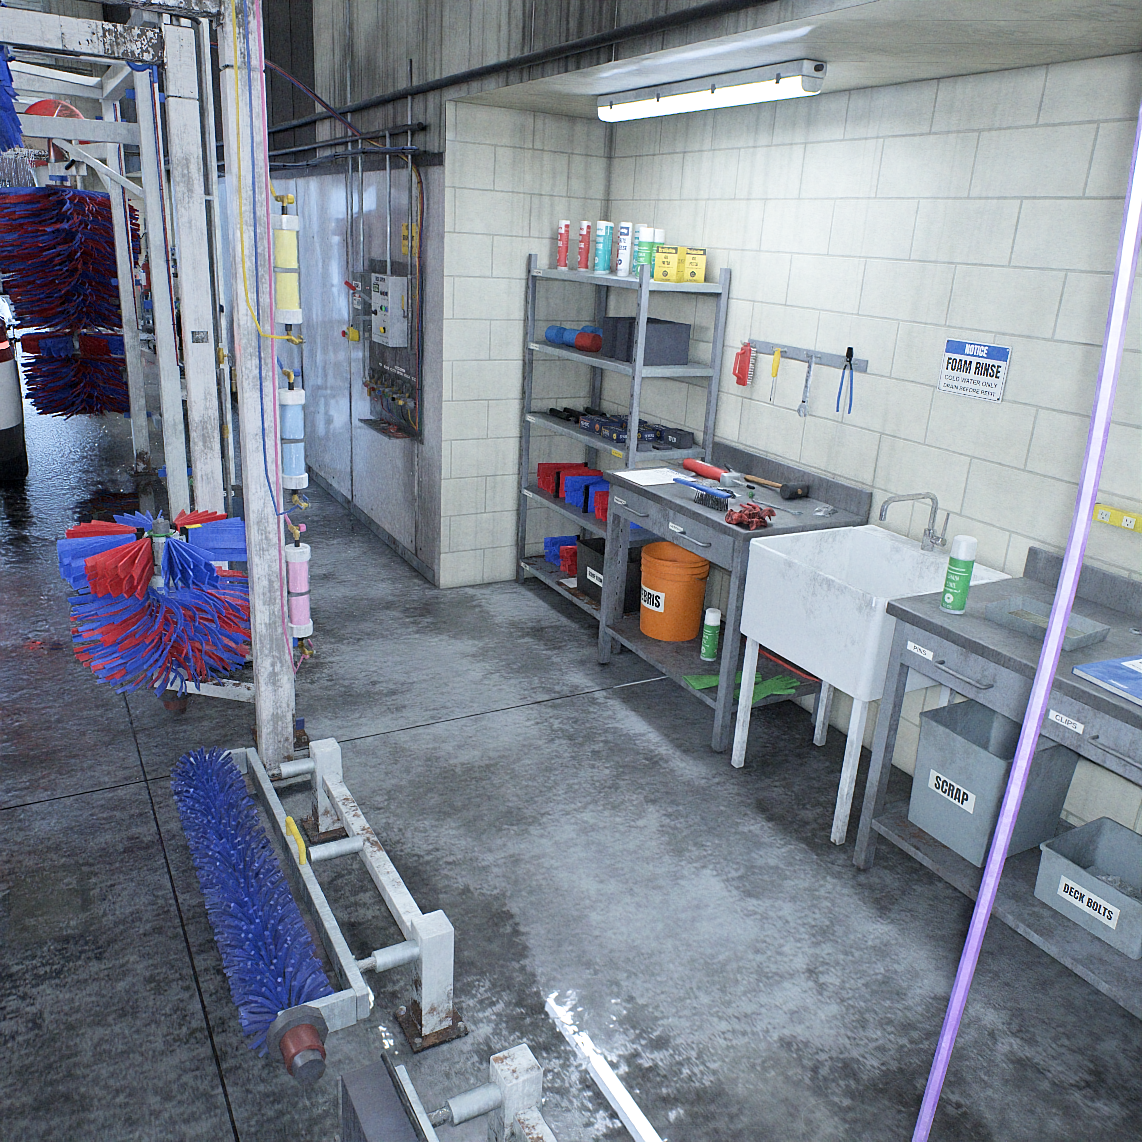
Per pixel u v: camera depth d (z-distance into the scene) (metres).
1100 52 2.650
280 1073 2.195
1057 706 2.357
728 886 2.931
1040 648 2.497
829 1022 2.436
